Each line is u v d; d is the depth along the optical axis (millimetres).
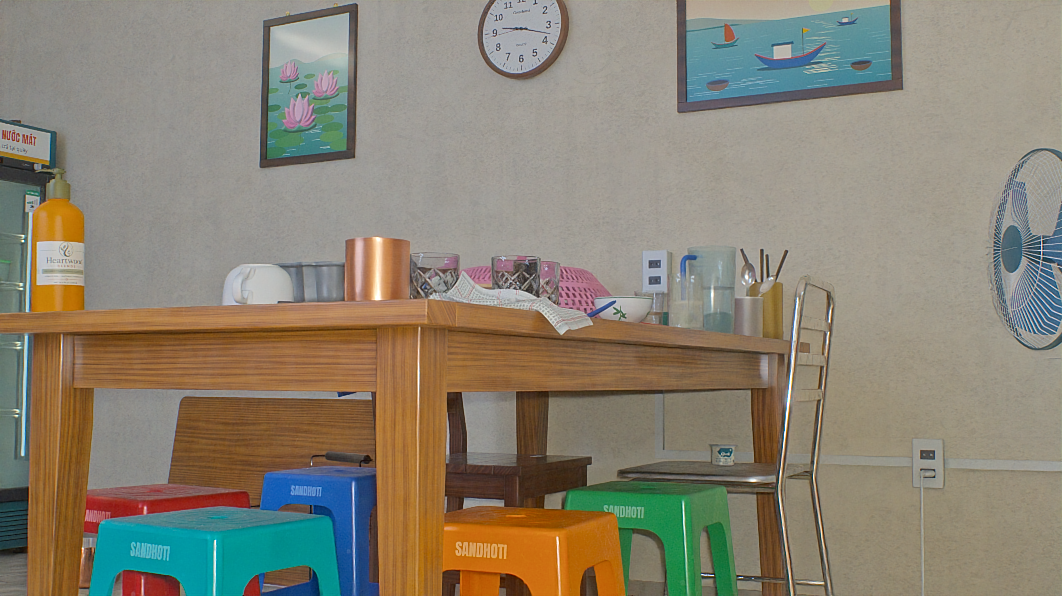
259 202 3956
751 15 3163
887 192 2970
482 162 3547
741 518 3096
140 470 4142
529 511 1783
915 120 2948
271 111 3946
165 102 4200
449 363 1615
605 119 3361
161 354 1756
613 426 3288
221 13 4098
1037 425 2766
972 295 2856
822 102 3064
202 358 1716
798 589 3011
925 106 2938
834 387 3002
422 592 1496
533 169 3462
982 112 2871
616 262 3316
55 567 1815
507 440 3445
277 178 3926
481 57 3574
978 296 2849
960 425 2849
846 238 3012
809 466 3019
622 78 3344
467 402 3518
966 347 2855
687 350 2433
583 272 2732
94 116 4374
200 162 4098
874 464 2928
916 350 2911
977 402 2834
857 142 3014
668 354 2338
